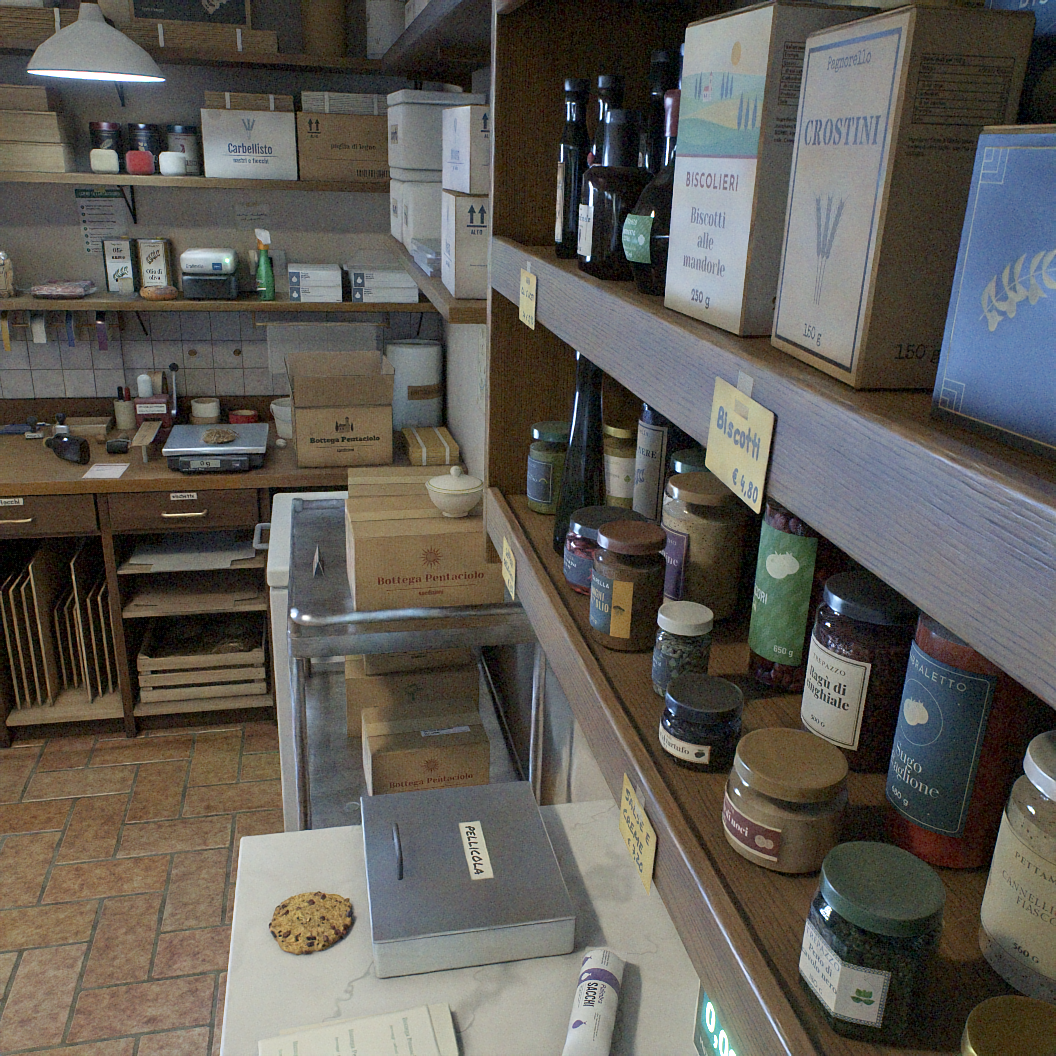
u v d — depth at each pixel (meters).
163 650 3.516
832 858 0.531
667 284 0.743
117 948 2.452
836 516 0.430
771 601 0.842
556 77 1.168
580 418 1.080
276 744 3.305
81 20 2.633
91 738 3.302
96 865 2.727
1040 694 0.312
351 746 2.249
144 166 3.109
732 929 0.577
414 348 3.490
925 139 0.460
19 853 2.764
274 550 2.601
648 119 1.135
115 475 3.010
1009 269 0.396
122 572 3.121
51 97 3.034
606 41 1.166
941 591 0.359
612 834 1.498
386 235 2.787
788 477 0.472
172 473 3.052
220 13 2.985
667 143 0.794
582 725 0.878
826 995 0.522
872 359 0.494
